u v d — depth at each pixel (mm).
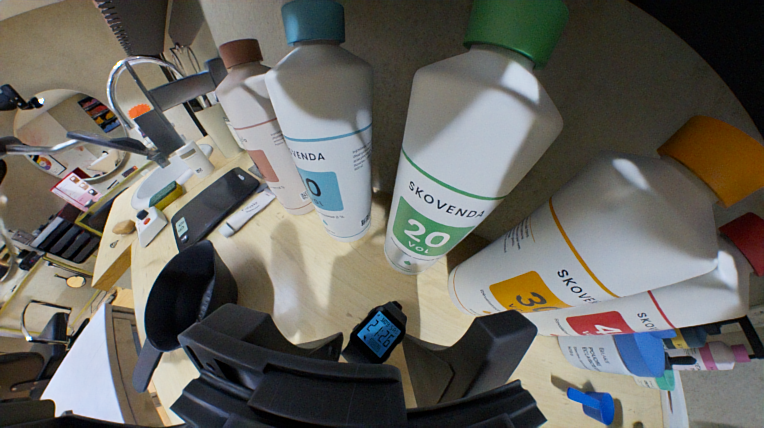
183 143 127
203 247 127
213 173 301
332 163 100
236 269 166
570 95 61
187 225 177
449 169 57
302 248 200
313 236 214
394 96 147
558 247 54
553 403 73
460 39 78
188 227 175
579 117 66
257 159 137
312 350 56
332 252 201
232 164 327
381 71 130
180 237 160
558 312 91
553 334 96
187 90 104
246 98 86
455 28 73
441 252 117
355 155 106
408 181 81
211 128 261
